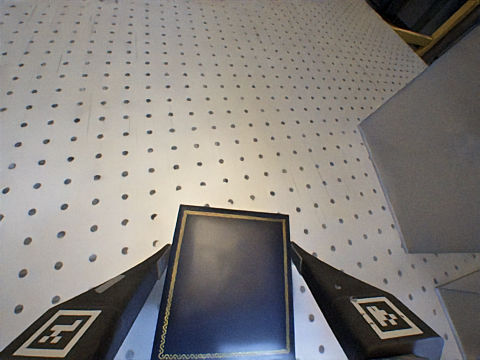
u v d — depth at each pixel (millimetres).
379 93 350
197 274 111
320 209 207
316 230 195
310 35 388
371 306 74
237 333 103
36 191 149
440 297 192
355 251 195
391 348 58
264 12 386
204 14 328
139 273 95
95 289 80
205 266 114
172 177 183
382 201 234
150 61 245
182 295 105
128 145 186
